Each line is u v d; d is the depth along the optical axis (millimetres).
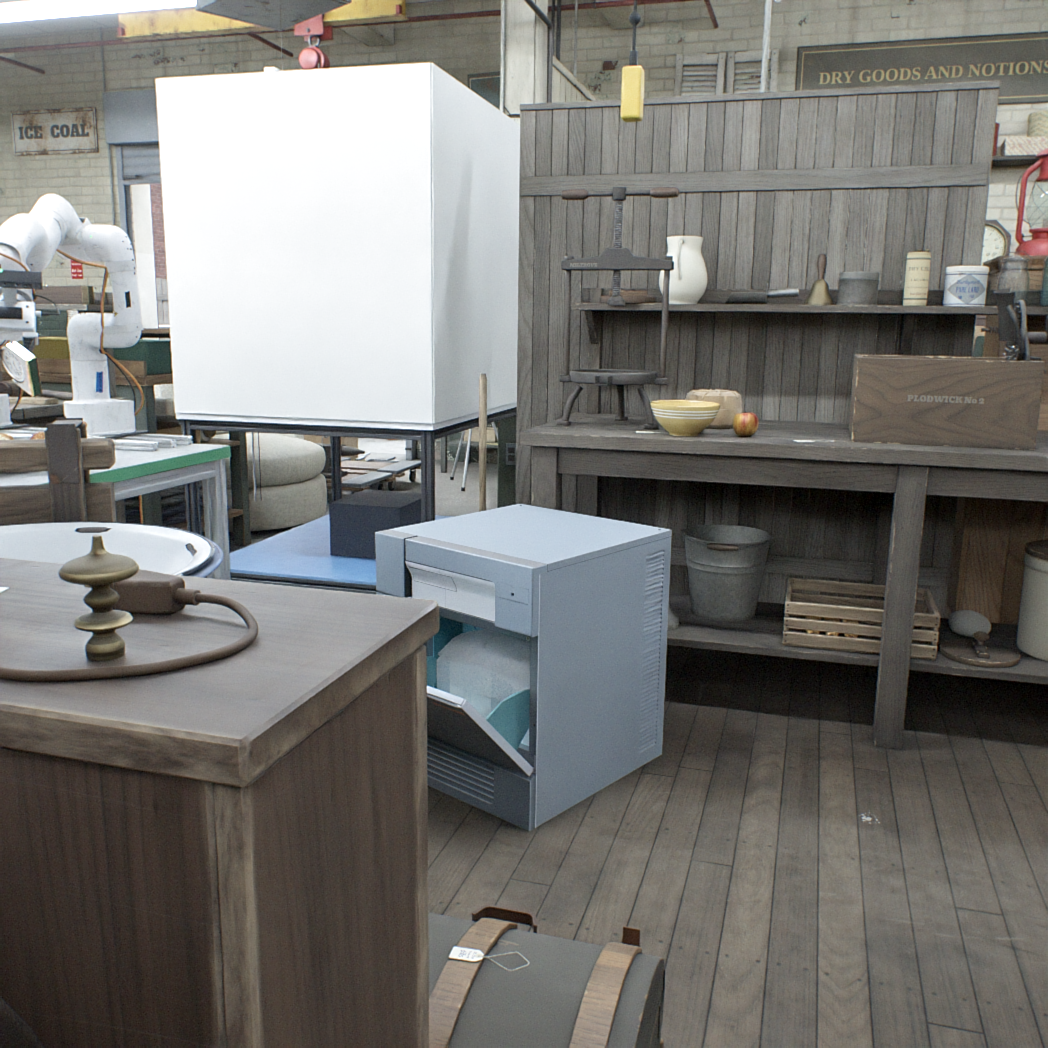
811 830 2172
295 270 3149
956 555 3236
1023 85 6217
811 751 2575
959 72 6304
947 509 3079
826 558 3213
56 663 452
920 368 2495
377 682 495
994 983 1673
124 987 419
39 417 3539
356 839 483
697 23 6702
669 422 2627
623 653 2336
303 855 431
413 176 2987
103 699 410
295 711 409
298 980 435
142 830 400
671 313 3207
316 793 439
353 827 479
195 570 1105
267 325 3212
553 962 1208
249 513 4822
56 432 1335
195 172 3178
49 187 8396
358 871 488
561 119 3190
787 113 2997
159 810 395
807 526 3212
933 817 2237
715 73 6697
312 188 3081
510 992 1153
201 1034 411
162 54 7866
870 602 2904
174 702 408
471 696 2311
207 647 477
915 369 2499
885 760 2528
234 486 4751
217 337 3269
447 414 3236
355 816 480
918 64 6361
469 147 3270
